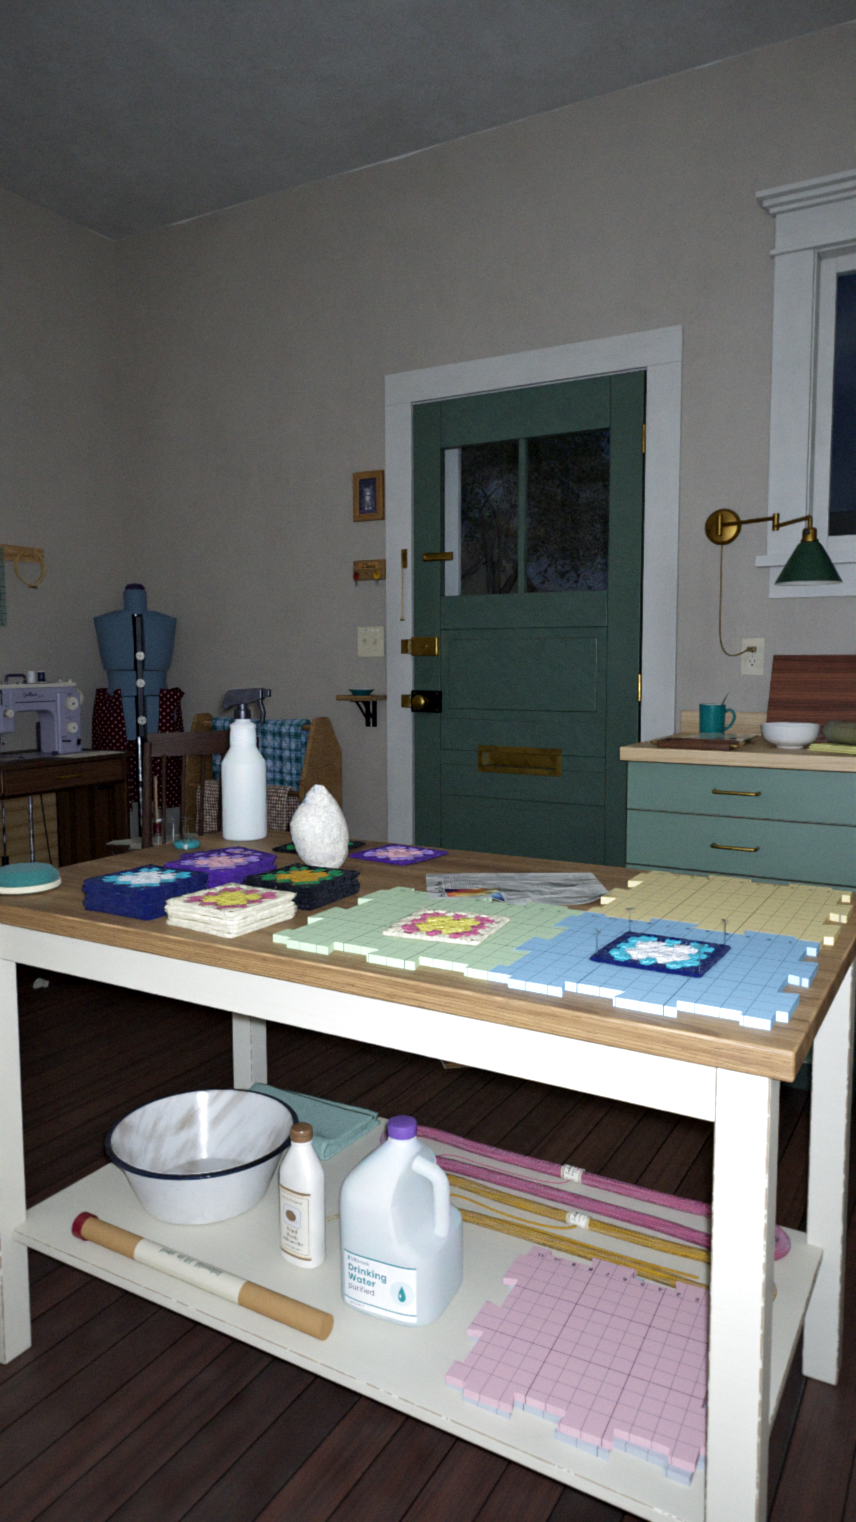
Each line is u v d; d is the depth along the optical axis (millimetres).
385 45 2906
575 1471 1107
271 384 3908
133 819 4485
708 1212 1599
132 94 3155
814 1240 1530
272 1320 1361
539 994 1067
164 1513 1309
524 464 3389
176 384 4153
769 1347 999
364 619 3778
